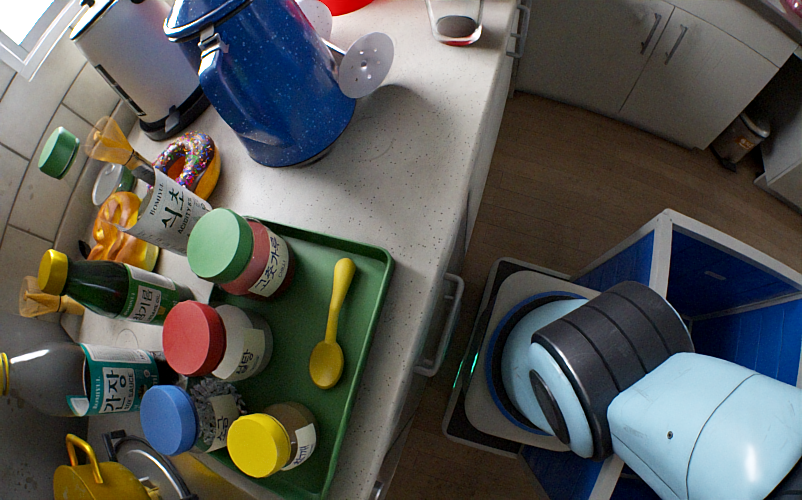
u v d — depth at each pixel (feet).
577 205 3.735
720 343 2.030
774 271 1.192
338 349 0.887
